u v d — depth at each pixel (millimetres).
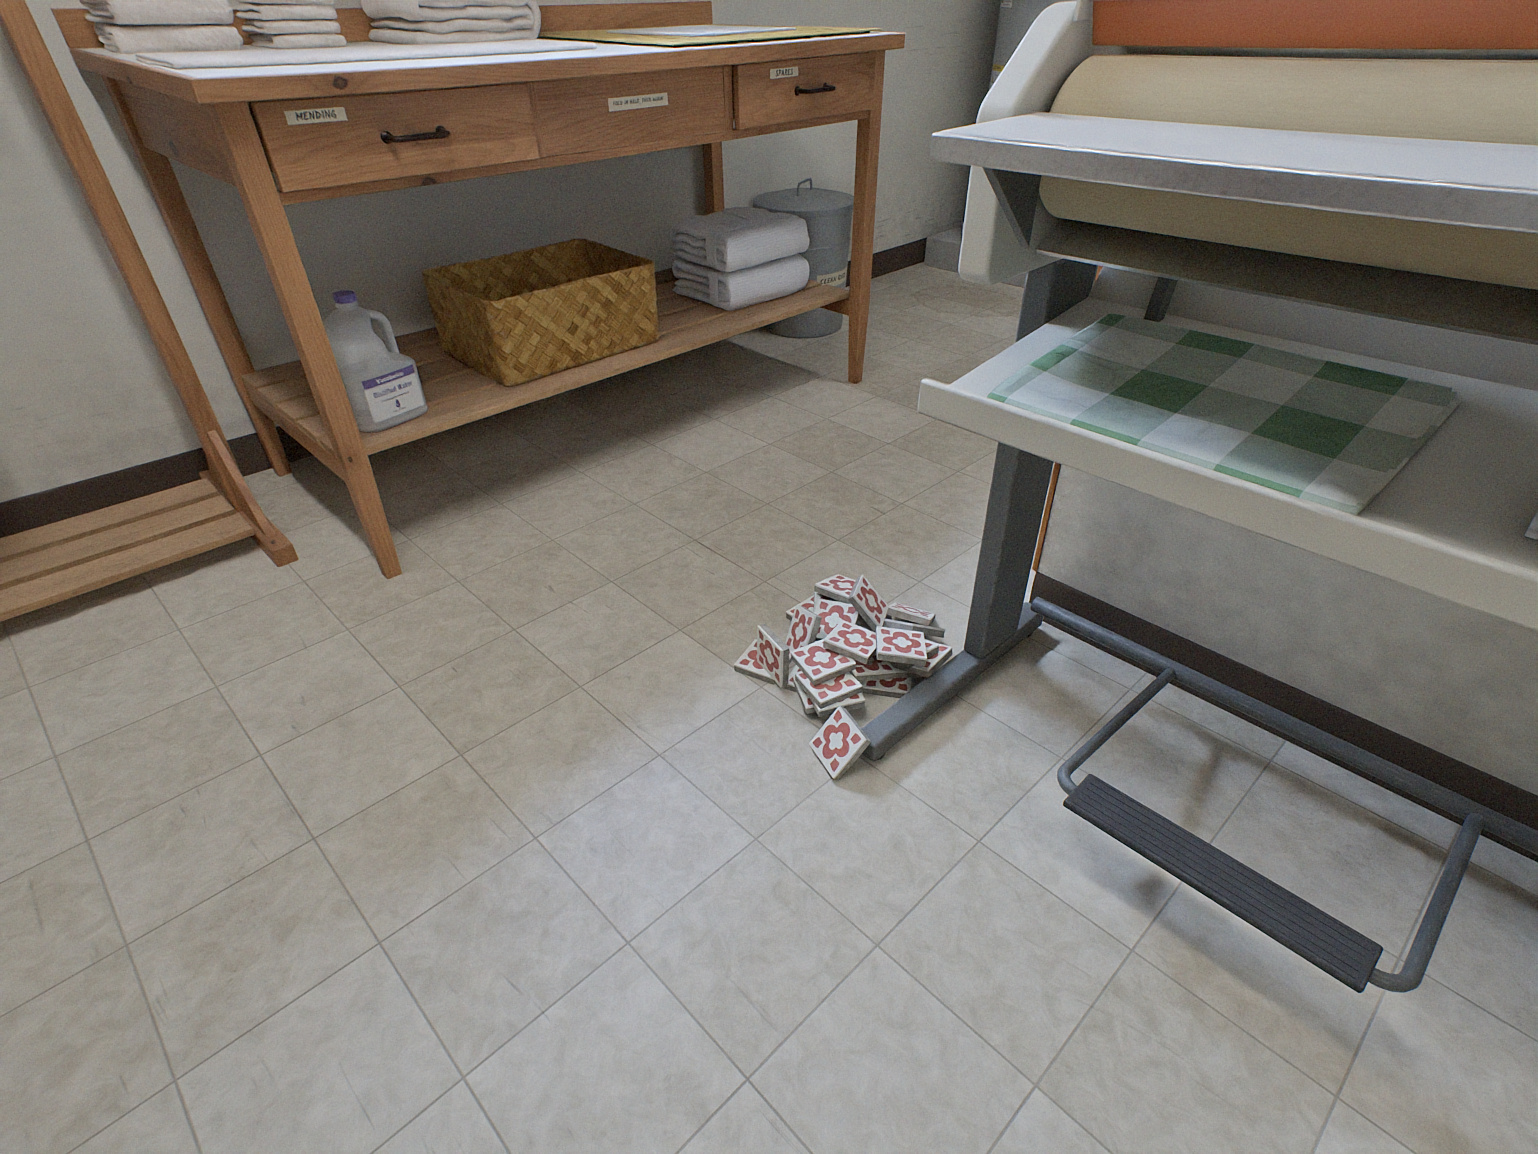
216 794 1300
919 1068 959
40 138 1659
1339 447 809
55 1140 923
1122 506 1401
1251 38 798
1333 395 881
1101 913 1114
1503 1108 931
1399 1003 1020
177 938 1107
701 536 1888
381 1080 959
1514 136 663
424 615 1661
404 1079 959
